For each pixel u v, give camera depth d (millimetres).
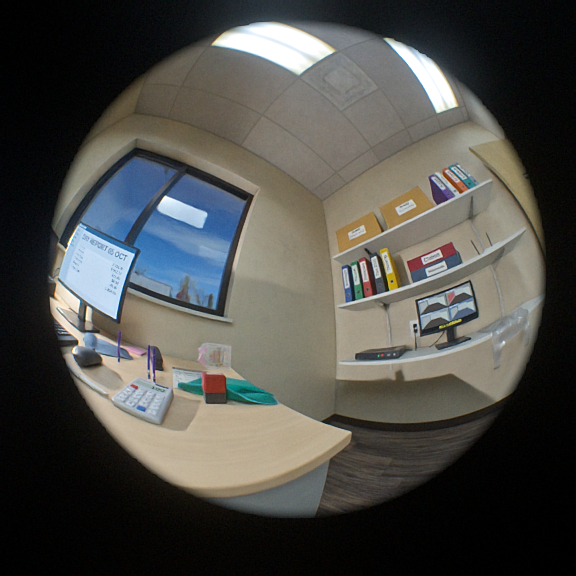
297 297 1107
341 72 387
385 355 636
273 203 1300
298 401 754
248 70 361
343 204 1731
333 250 1643
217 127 967
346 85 536
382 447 301
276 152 1405
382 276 816
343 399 910
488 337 175
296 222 1439
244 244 944
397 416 502
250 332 767
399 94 426
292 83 584
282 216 1321
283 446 98
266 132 1147
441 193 561
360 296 893
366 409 717
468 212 469
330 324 1260
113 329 237
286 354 863
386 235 856
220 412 166
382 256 846
